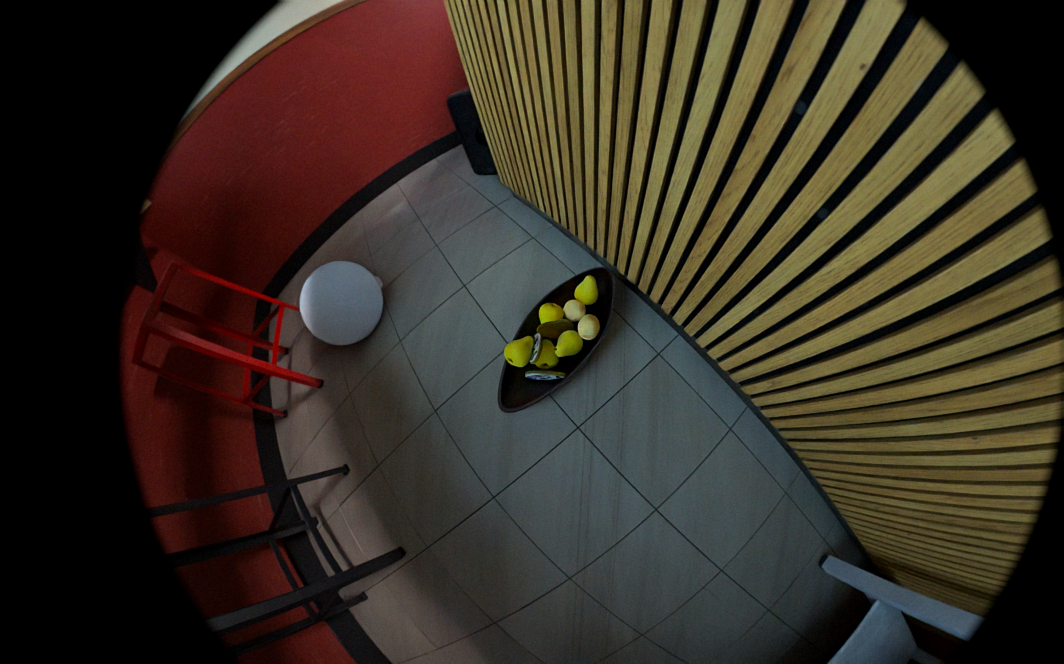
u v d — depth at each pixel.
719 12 0.069
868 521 0.291
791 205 0.179
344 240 0.835
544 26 0.160
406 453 0.537
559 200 0.547
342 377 0.602
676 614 0.402
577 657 0.354
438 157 1.033
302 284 0.757
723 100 0.150
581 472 0.538
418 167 1.000
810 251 0.194
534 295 0.688
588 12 0.121
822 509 0.471
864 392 0.219
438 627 0.361
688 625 0.386
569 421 0.577
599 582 0.444
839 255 0.167
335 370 0.609
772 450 0.543
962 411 0.087
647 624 0.395
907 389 0.152
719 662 0.321
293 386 0.582
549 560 0.463
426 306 0.682
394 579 0.402
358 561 0.404
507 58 0.249
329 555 0.257
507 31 0.186
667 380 0.609
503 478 0.530
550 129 0.356
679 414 0.581
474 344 0.640
